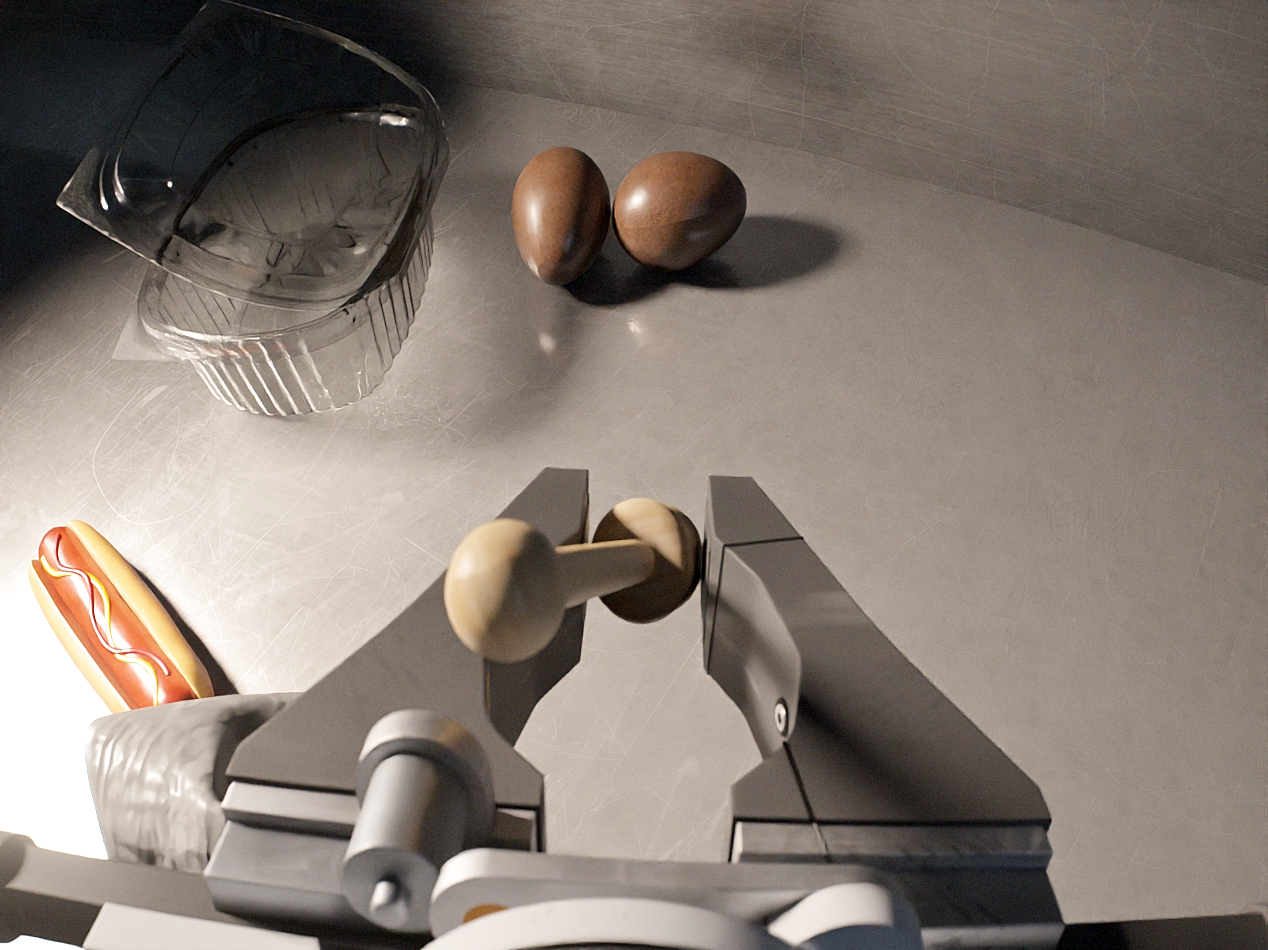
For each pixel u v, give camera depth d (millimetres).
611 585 127
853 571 401
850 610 139
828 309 492
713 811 348
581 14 577
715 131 595
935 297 491
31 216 643
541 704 380
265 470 468
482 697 121
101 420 504
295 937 98
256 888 98
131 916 98
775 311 495
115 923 97
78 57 798
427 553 428
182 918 98
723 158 577
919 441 437
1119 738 344
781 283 507
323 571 428
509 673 143
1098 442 426
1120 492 409
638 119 611
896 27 488
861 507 419
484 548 84
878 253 514
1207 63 414
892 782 109
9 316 574
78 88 758
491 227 560
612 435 457
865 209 537
